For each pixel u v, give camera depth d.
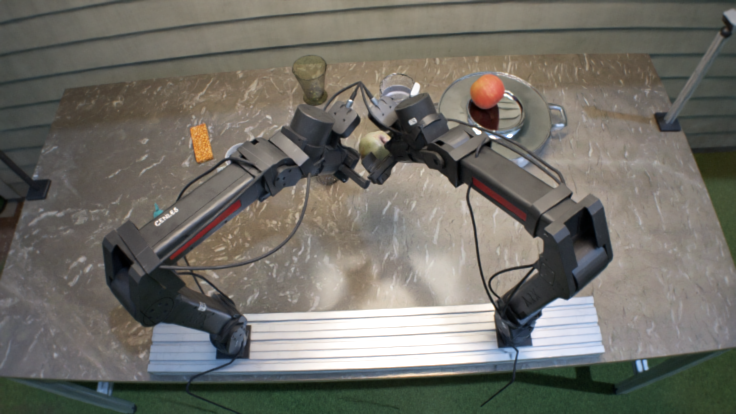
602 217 0.599
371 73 1.381
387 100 0.849
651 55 1.540
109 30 1.342
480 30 1.429
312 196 1.195
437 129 0.785
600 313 1.016
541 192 0.631
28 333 1.058
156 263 0.576
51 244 1.170
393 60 1.401
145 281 0.586
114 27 1.335
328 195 1.194
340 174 0.863
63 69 1.453
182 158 1.274
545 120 1.198
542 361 0.973
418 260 1.100
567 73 1.348
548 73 1.350
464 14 1.382
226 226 1.168
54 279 1.123
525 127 1.186
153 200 1.216
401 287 1.072
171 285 0.628
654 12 1.376
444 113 1.223
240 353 0.946
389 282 1.079
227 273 1.109
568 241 0.582
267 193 0.722
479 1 1.348
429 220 1.147
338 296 1.070
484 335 0.971
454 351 0.959
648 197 1.144
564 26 1.421
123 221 1.191
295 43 1.442
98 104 1.391
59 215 1.211
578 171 1.190
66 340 1.047
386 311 1.006
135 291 0.593
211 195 0.657
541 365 0.973
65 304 1.090
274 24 1.383
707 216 1.109
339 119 0.797
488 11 1.376
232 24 1.374
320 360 0.972
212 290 1.091
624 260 1.070
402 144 0.858
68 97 1.415
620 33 1.455
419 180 1.201
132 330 1.053
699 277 1.038
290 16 1.365
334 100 1.339
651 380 1.358
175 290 0.644
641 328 0.993
